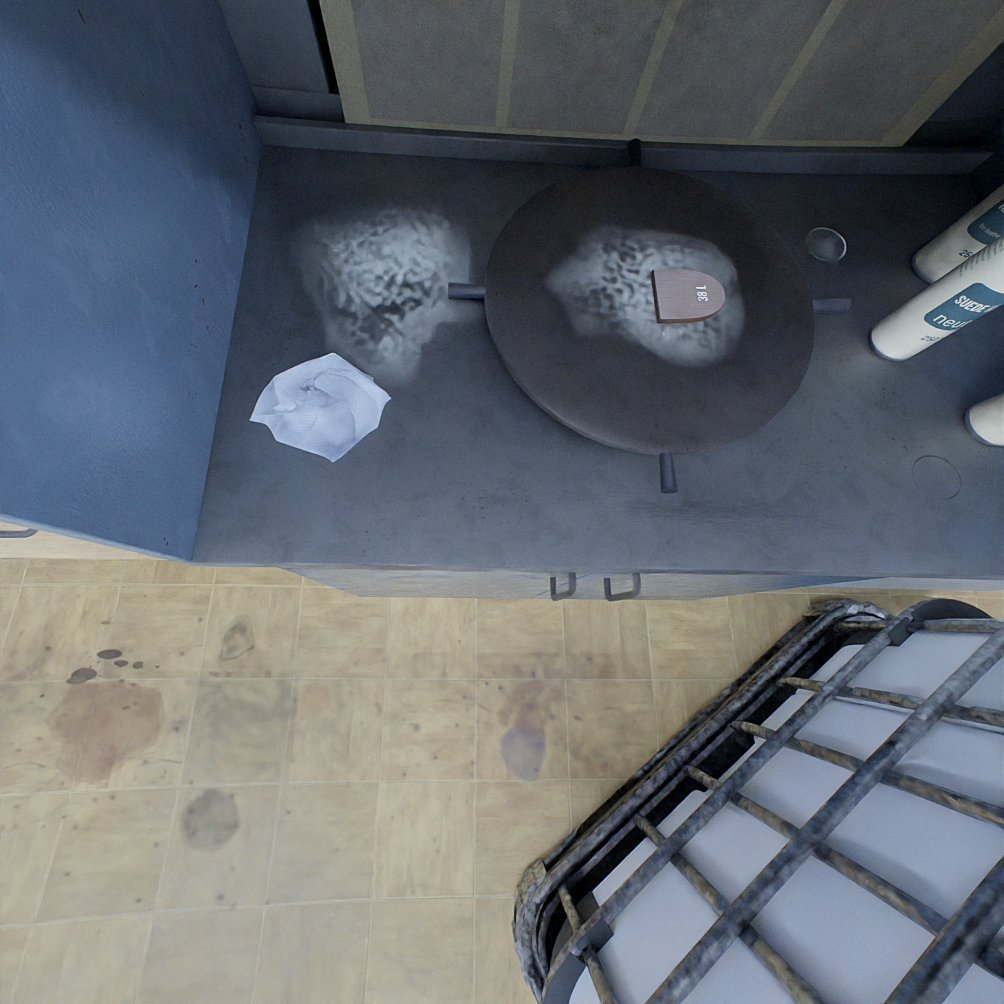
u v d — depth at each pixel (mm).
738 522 470
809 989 573
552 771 1212
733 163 582
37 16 279
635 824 1080
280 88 535
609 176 516
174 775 1164
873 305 550
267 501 449
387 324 508
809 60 498
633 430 435
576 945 840
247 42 496
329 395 452
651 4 453
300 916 1104
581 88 516
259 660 1244
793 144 576
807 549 466
